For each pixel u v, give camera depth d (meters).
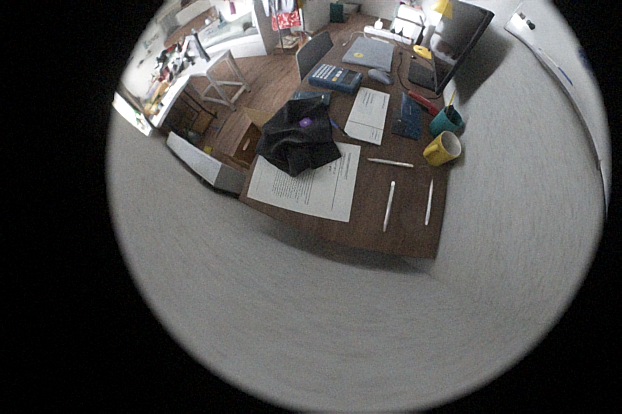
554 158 0.080
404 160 0.414
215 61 0.645
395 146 0.425
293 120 0.404
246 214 0.412
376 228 0.344
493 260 0.155
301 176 0.364
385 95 0.477
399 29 1.252
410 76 0.541
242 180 0.585
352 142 0.413
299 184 0.356
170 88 0.447
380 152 0.413
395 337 0.079
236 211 0.376
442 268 0.286
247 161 0.919
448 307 0.136
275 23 1.158
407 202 0.375
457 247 0.273
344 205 0.354
